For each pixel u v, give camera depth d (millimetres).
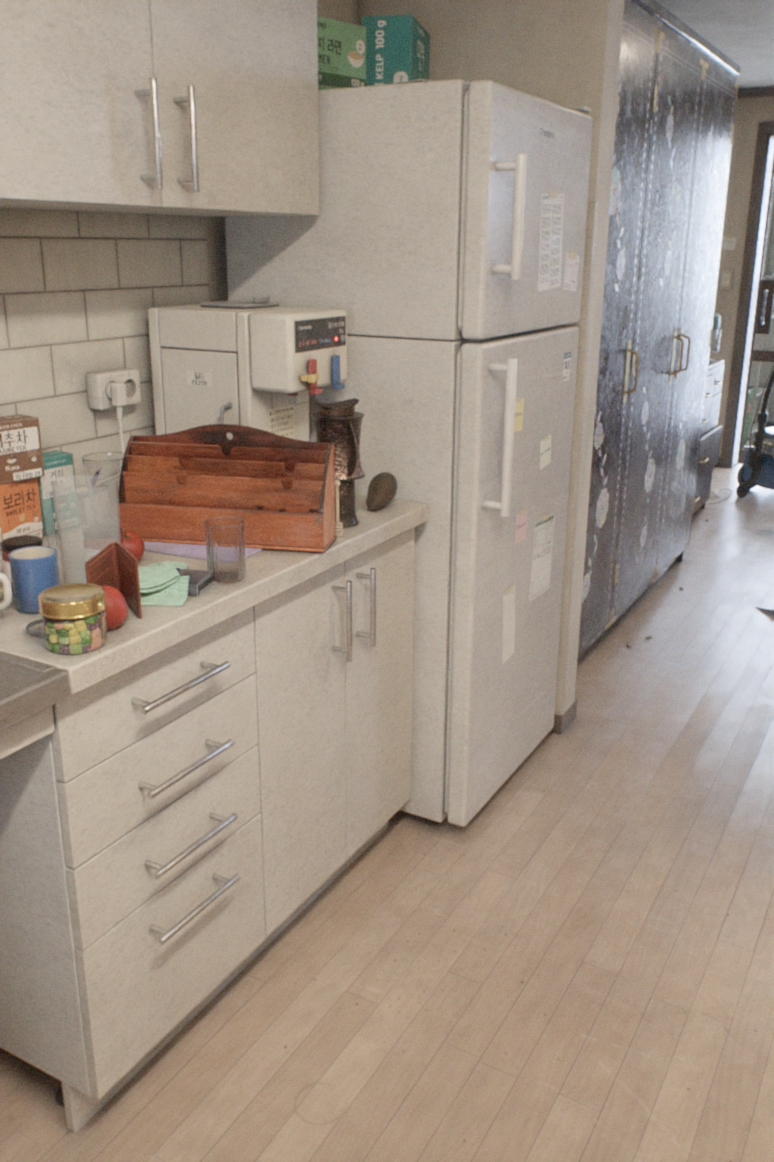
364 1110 1684
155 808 1585
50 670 1324
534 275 2256
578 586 2925
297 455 1851
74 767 1412
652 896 2245
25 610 1522
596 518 3258
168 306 2225
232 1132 1641
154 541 1883
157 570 1623
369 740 2200
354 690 2102
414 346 2145
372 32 2340
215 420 2111
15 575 1508
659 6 2983
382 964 2027
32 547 1555
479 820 2538
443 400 2145
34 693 1280
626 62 2811
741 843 2448
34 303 1905
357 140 2082
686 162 3525
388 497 2138
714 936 2116
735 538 5020
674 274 3624
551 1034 1850
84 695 1406
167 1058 1789
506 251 2101
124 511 1878
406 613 2260
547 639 2752
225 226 2301
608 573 3489
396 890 2260
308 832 2027
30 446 1833
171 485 1871
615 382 3203
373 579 2010
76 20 1505
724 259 6308
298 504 1836
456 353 2115
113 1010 1573
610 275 2987
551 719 2901
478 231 2006
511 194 2077
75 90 1524
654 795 2659
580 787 2696
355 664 2088
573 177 2370
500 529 2320
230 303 2128
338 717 2060
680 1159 1598
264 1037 1838
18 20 1418
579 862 2367
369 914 2178
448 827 2506
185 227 2232
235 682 1721
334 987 1963
